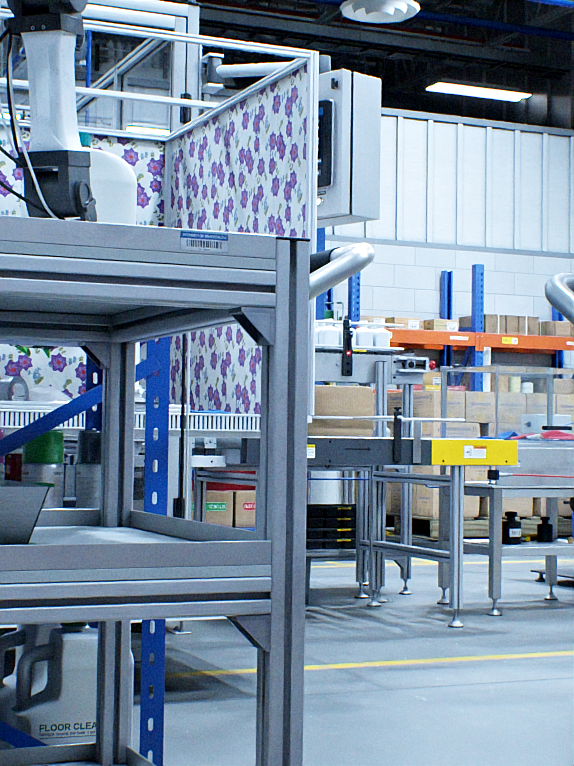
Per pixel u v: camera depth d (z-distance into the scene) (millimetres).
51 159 1832
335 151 4868
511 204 12805
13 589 1366
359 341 6687
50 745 2159
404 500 6545
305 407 1494
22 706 2189
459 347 12401
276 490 1478
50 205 1848
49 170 1895
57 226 1396
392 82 18734
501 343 11945
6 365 4803
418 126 12449
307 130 3920
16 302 1885
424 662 4534
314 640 5000
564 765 3118
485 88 15437
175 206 4994
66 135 1841
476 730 3482
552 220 12975
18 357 4821
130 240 1425
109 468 2047
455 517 5417
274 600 1473
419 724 3546
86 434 2219
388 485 9644
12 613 1365
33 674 2316
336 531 6534
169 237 1441
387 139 12322
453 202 12565
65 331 2027
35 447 2170
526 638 5125
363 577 6367
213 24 13455
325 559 6374
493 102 16442
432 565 8070
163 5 5157
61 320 2025
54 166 1839
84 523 2065
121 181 2235
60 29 1809
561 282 1476
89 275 1418
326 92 4912
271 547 1476
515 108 16001
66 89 1846
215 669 4344
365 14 11269
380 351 6703
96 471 2212
